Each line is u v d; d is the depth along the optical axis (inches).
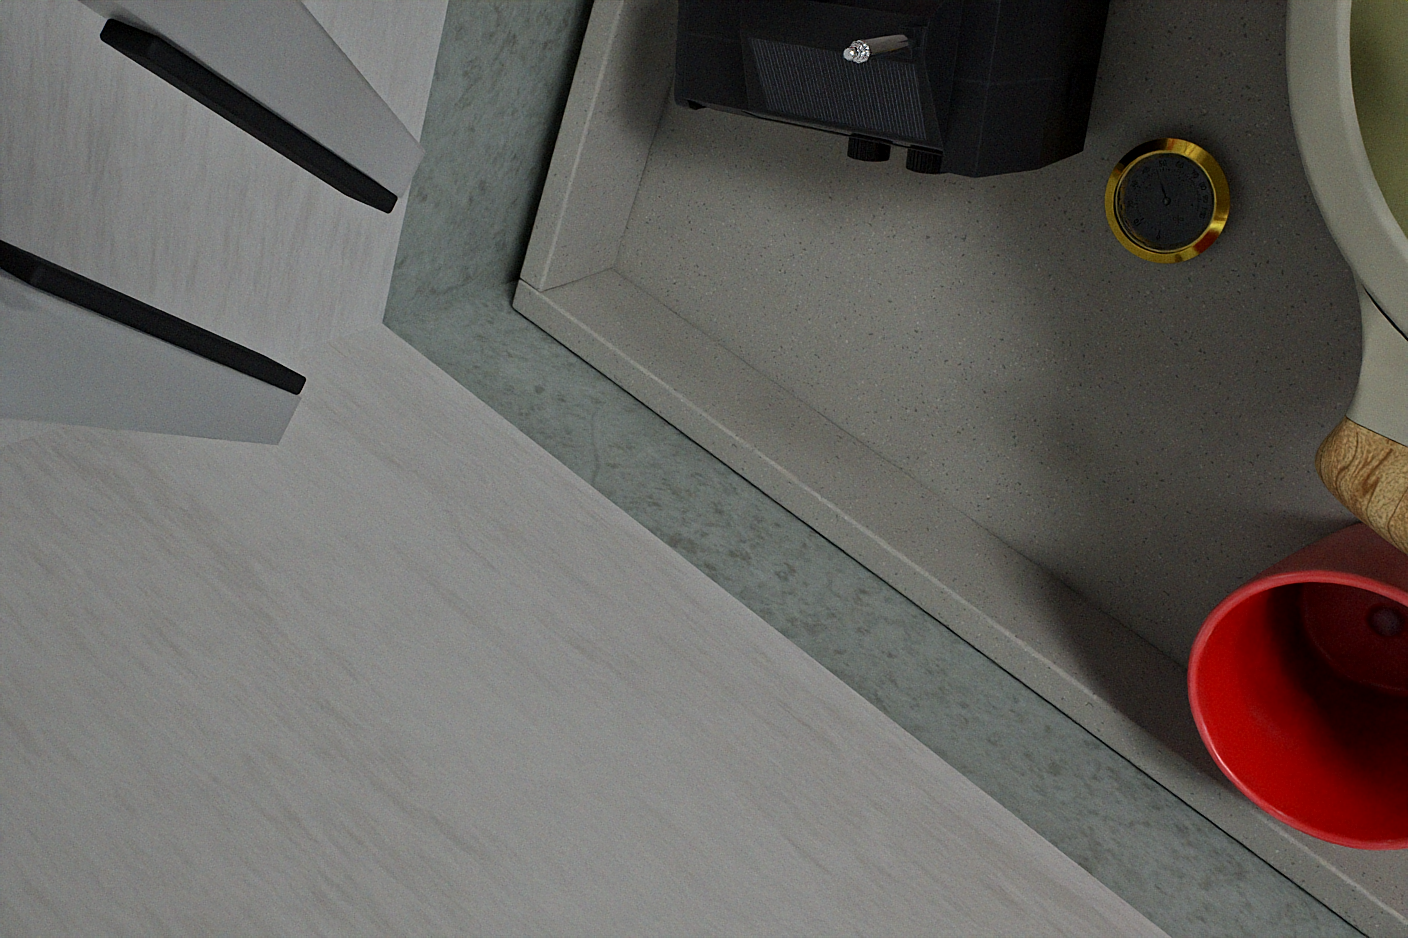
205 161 20.67
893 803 20.74
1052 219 23.18
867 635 23.64
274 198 22.25
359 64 21.99
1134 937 20.14
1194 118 21.29
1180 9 20.89
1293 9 15.47
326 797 17.72
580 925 17.40
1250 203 21.21
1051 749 22.81
